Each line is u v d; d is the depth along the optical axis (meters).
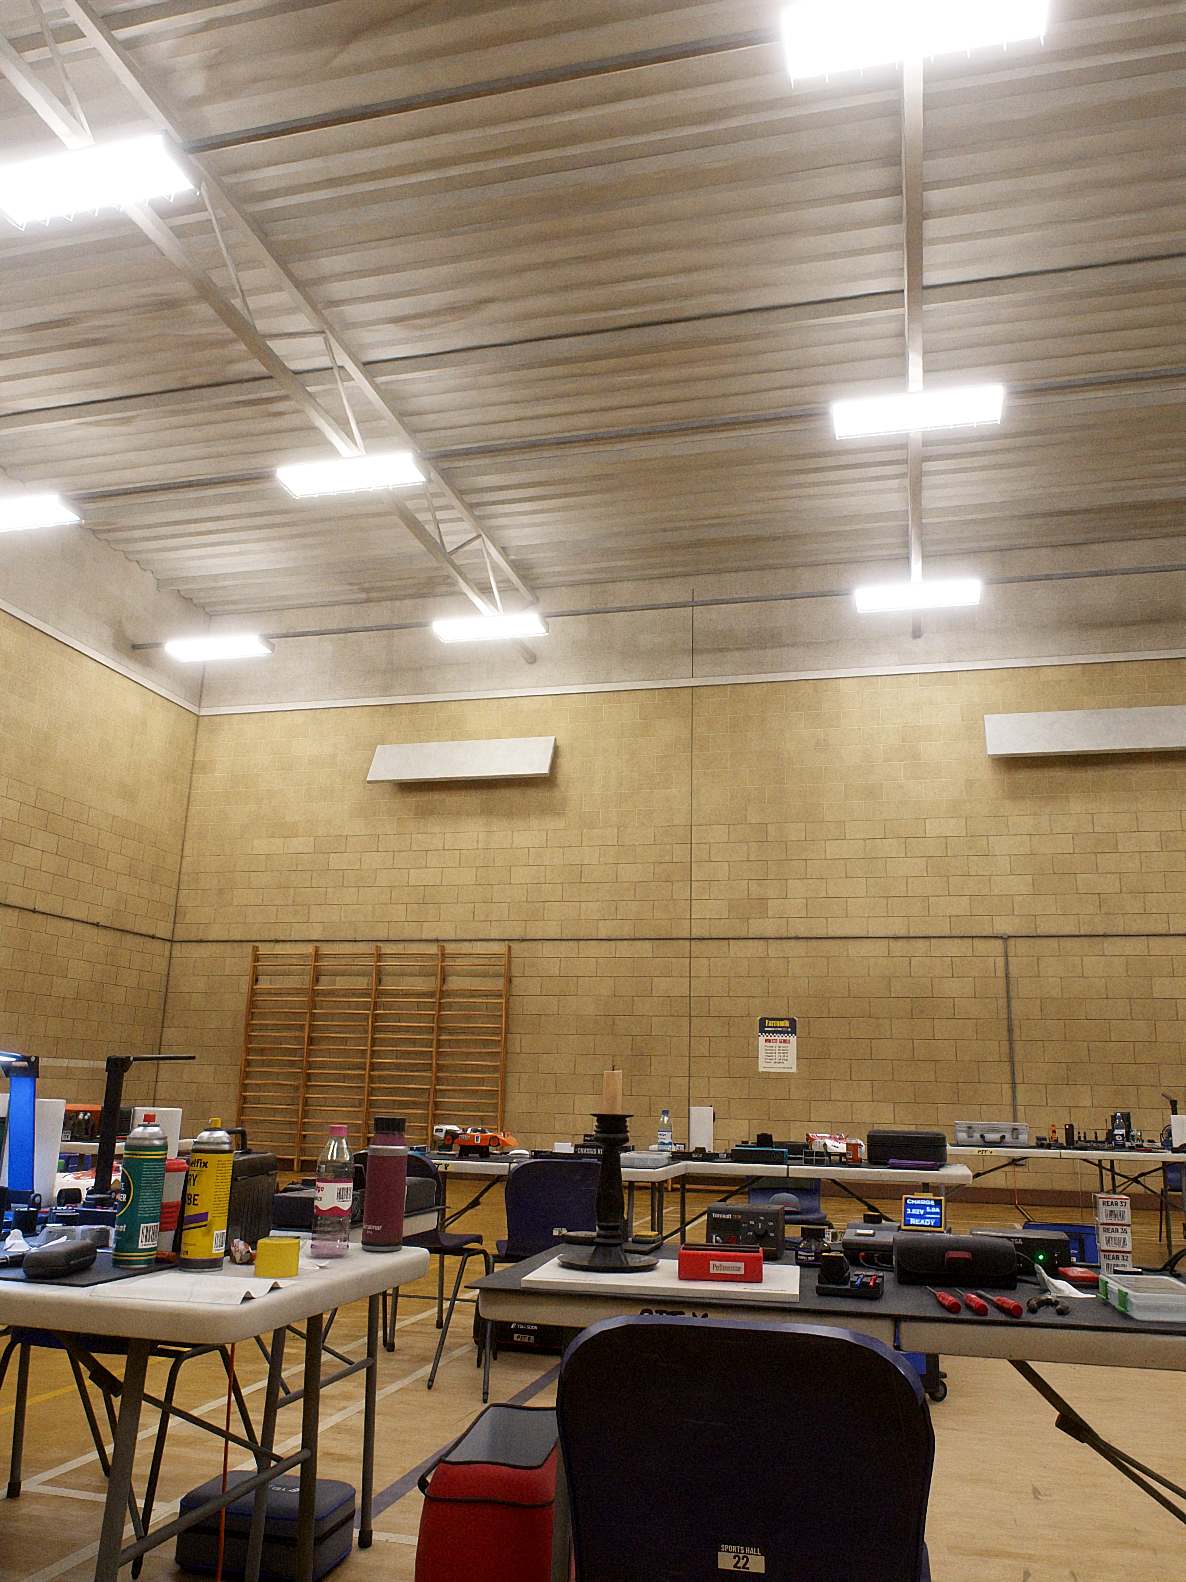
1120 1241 1.975
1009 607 13.912
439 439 12.061
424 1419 3.748
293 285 9.411
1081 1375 4.581
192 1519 1.709
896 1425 1.257
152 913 15.196
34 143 8.385
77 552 14.053
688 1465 1.294
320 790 15.592
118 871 14.571
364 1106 14.173
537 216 8.983
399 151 8.335
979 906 13.149
